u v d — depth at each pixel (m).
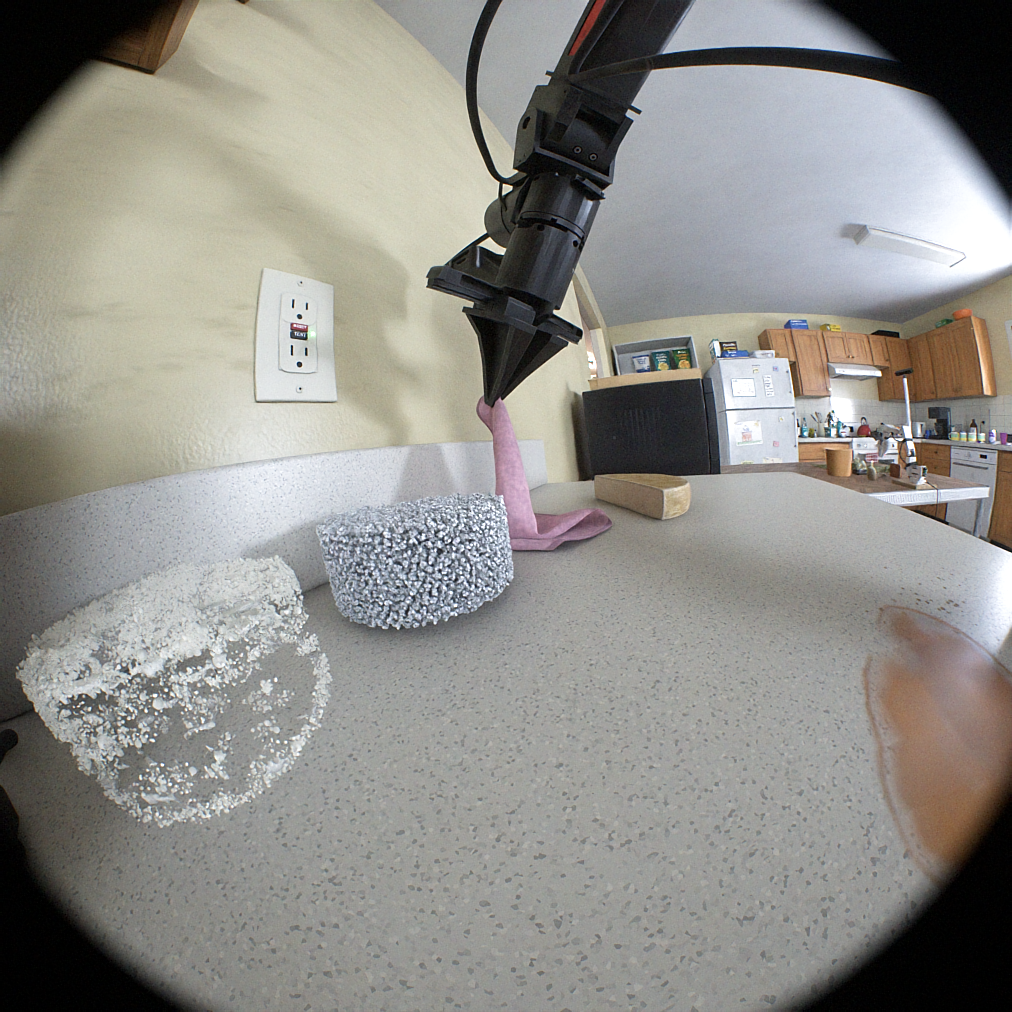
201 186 0.062
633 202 1.014
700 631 0.083
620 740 0.052
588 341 3.569
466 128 0.382
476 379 0.406
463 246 0.379
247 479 0.133
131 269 0.051
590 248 1.542
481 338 0.212
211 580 0.076
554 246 0.155
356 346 0.227
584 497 0.376
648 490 0.237
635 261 1.651
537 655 0.093
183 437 0.111
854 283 0.827
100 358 0.053
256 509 0.138
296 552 0.159
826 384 1.658
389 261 0.249
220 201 0.082
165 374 0.095
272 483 0.147
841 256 0.663
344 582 0.117
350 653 0.101
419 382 0.302
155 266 0.065
